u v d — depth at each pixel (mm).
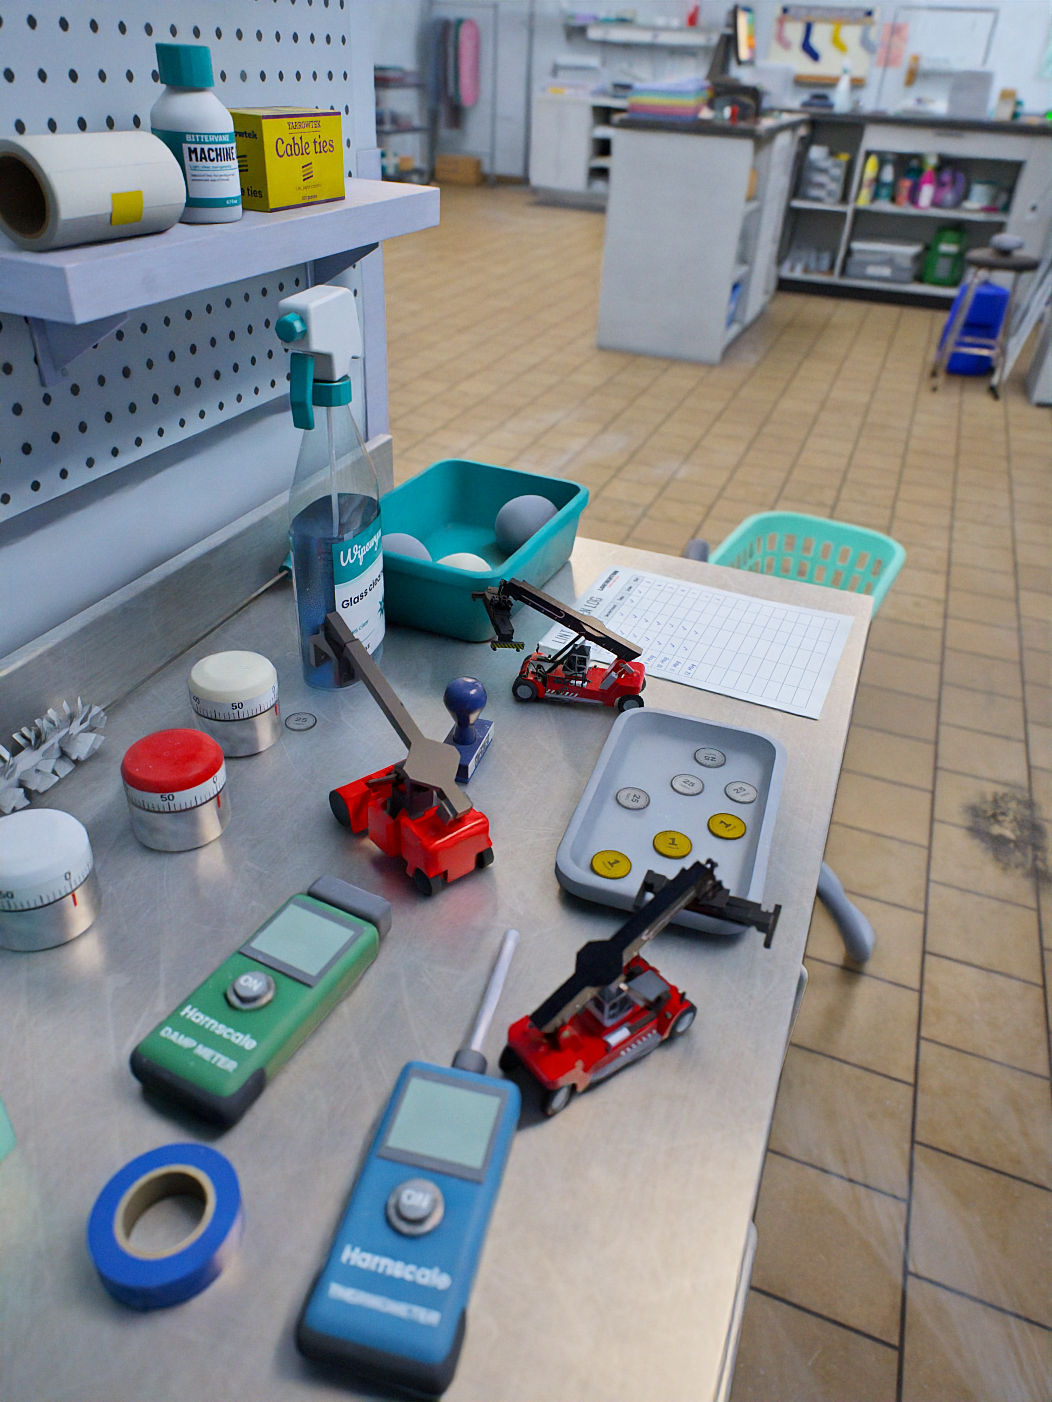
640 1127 496
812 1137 1497
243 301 820
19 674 685
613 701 796
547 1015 484
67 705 735
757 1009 561
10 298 551
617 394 4678
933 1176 1456
